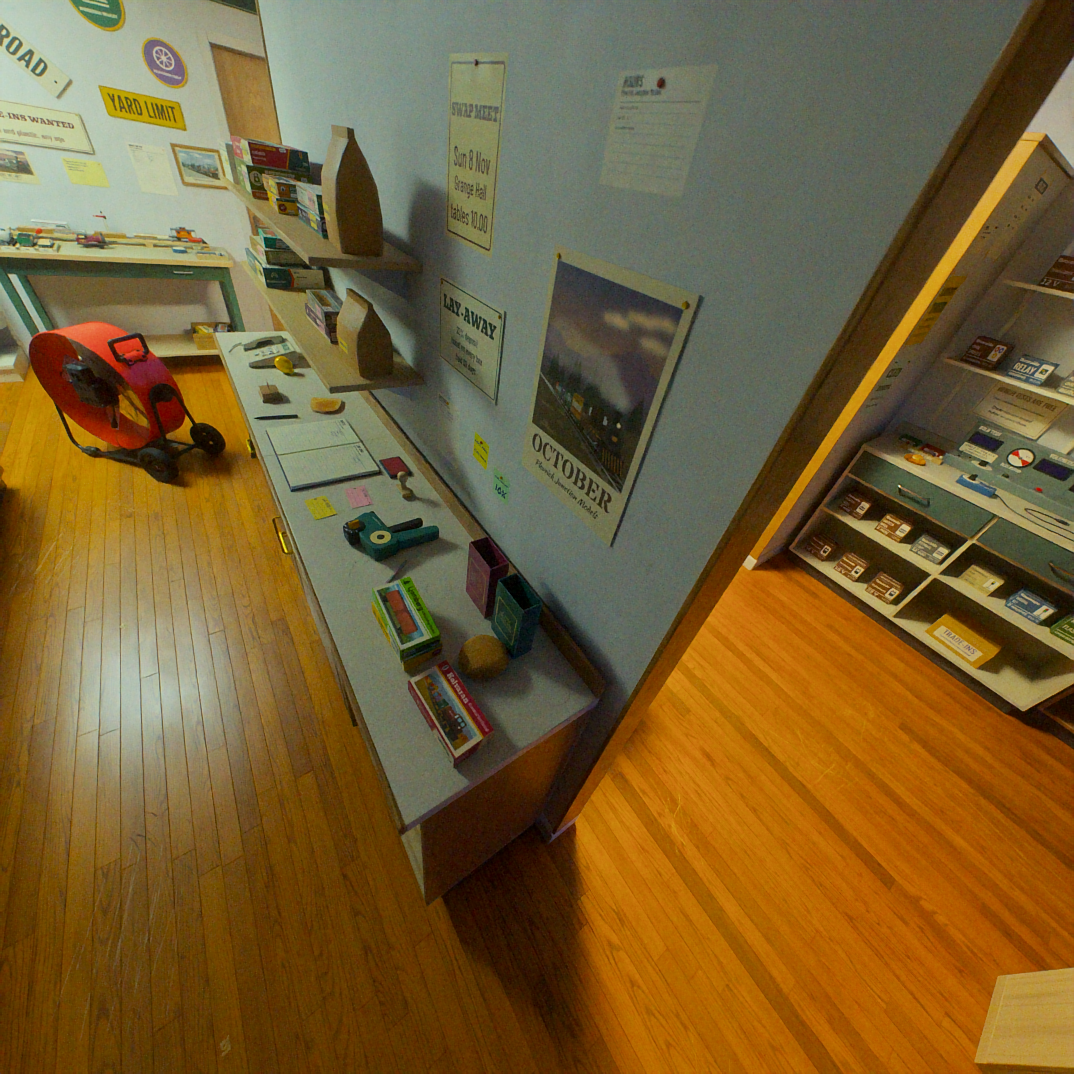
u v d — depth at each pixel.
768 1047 1.175
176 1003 1.069
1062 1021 1.124
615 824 1.528
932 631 2.385
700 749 1.790
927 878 1.558
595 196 0.603
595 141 0.580
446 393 1.175
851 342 0.412
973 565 2.187
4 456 2.447
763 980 1.277
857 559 2.647
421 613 0.912
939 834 1.684
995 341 2.055
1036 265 2.008
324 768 1.514
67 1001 1.045
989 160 0.353
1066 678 1.988
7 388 2.960
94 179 2.948
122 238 3.032
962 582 2.224
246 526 2.337
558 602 0.986
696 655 2.163
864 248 0.384
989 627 2.470
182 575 2.031
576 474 0.801
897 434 2.538
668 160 0.505
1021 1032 1.182
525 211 0.727
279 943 1.175
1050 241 1.958
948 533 2.507
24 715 1.489
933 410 2.436
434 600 1.043
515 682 0.911
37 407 2.850
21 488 2.284
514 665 0.942
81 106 2.750
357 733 1.620
